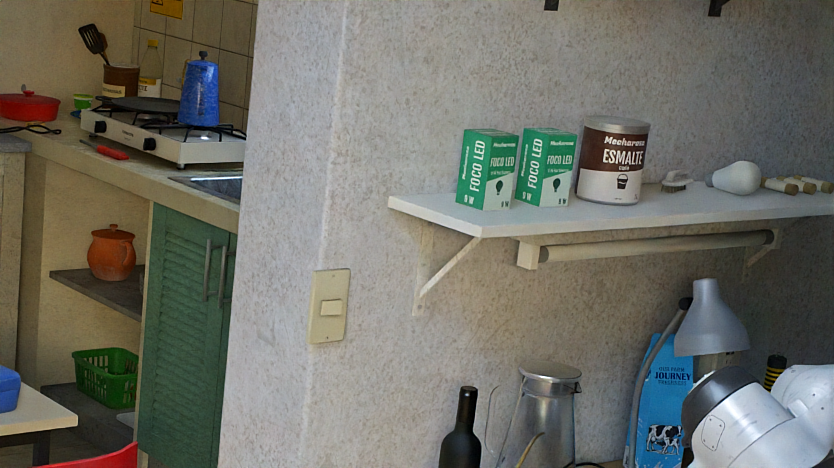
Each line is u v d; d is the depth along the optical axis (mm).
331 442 2889
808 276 3517
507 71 2870
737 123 3247
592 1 2934
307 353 2812
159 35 5934
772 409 2136
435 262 2904
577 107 2989
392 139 2768
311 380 2822
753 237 3148
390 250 2837
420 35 2738
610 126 2864
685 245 3043
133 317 5276
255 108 2847
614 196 2897
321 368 2827
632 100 3063
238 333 2959
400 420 2968
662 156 3152
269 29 2793
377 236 2812
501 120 2895
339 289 2783
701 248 3077
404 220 2835
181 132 5340
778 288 3471
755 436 2119
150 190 4996
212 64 5231
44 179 5547
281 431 2892
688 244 3047
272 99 2808
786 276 3474
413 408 2977
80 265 5714
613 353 3238
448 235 2903
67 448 5491
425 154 2819
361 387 2892
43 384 5769
